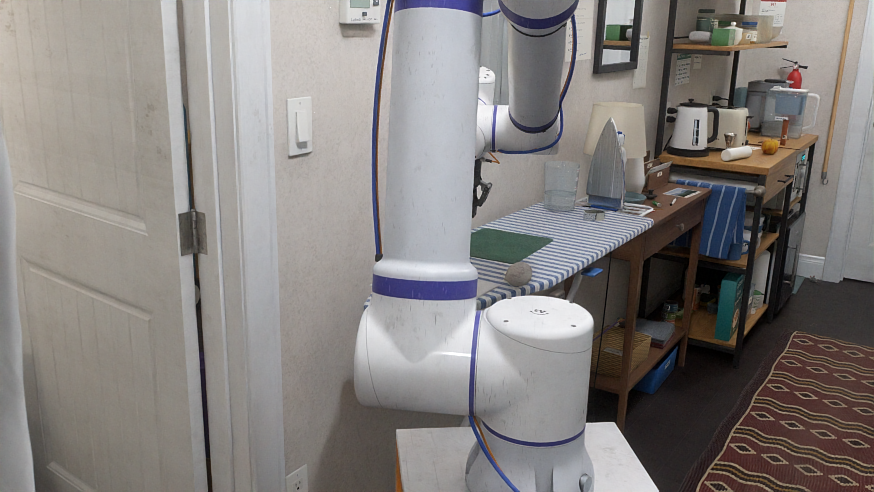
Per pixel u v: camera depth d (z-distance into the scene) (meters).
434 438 1.386
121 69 1.641
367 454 2.121
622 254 2.817
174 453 1.820
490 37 2.131
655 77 3.495
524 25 1.248
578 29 2.748
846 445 2.944
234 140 1.542
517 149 1.687
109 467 2.049
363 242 1.943
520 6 1.208
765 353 3.744
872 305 4.407
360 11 1.748
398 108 1.161
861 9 4.401
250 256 1.615
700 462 2.799
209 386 1.755
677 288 4.346
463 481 1.263
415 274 1.144
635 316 2.855
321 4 1.677
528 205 2.667
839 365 3.621
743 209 3.374
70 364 2.062
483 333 1.160
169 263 1.671
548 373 1.128
